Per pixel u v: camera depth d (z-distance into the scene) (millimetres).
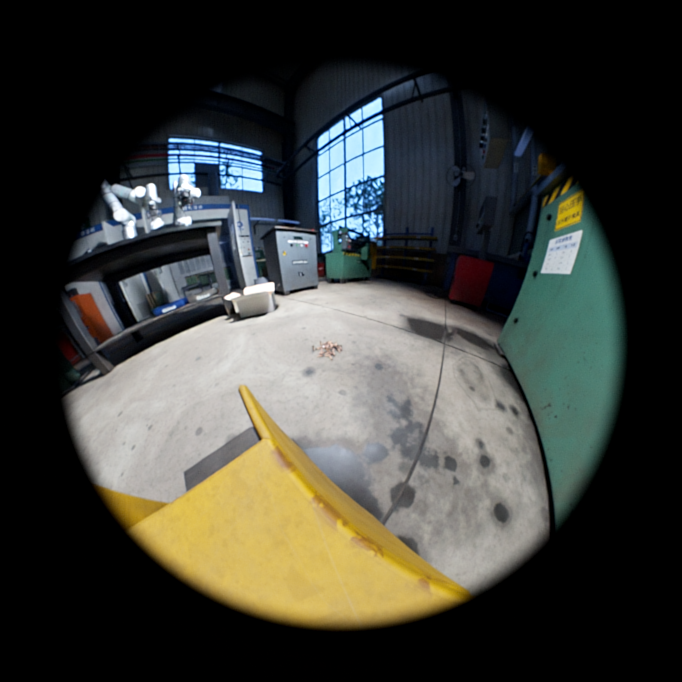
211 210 1706
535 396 176
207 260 3576
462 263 1061
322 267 4446
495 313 1114
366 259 2419
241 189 3206
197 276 3494
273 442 50
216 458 91
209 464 83
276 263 1378
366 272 2833
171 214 1068
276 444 50
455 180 1256
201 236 586
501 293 1187
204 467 78
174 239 441
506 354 403
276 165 3128
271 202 4502
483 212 669
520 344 315
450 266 1579
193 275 3373
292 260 1427
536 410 155
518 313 357
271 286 1117
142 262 460
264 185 3575
